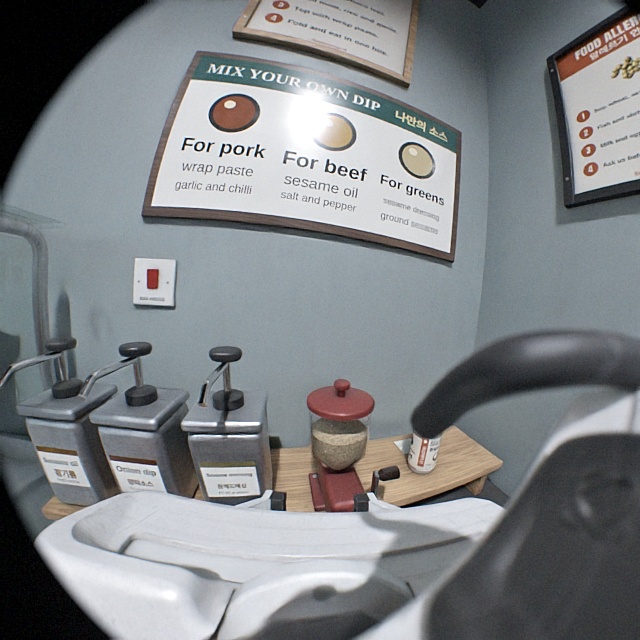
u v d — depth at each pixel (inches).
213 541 2.08
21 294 6.21
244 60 9.77
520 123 16.40
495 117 19.20
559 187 14.15
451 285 21.49
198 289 13.01
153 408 7.54
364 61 13.18
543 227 16.07
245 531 2.53
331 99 13.35
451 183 19.11
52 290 7.66
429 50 15.68
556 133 13.27
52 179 5.98
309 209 14.78
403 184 17.26
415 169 17.43
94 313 9.64
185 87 8.69
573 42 8.43
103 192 8.41
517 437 17.74
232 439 8.50
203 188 11.44
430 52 15.78
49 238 6.89
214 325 13.87
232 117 10.91
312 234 15.66
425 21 14.51
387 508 4.55
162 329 12.25
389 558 2.50
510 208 19.17
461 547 2.70
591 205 11.98
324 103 13.24
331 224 15.65
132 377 11.52
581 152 11.58
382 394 20.36
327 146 14.23
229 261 13.61
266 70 10.71
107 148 7.66
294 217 14.47
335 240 16.43
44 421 4.29
